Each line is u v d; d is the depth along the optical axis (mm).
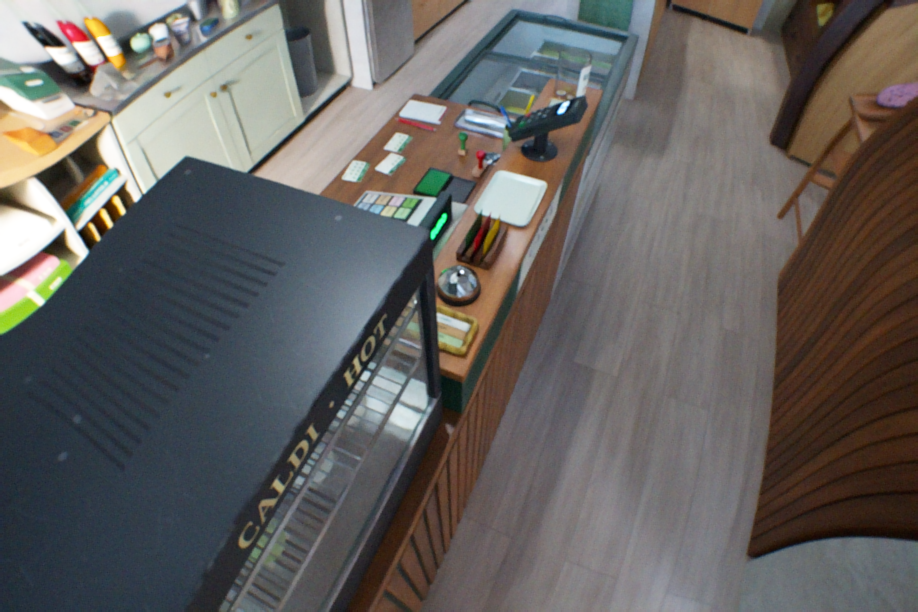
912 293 1153
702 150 2975
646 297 2251
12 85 1605
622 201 2667
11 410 377
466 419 971
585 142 1363
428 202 1178
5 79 1594
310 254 490
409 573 945
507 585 1524
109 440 363
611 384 1974
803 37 3637
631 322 2164
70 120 1697
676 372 2006
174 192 555
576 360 2044
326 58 3290
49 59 1849
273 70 2612
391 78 3512
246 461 359
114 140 1826
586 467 1765
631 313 2195
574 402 1925
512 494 1708
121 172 1982
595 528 1632
